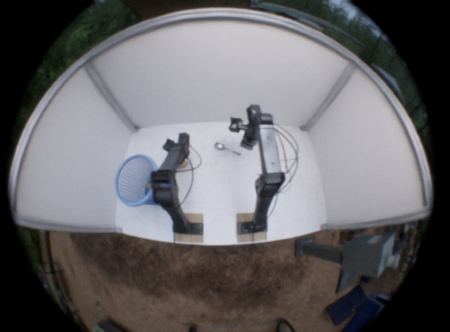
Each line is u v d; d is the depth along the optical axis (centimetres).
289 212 76.1
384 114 23.2
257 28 31.3
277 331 73.2
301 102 73.0
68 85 22.3
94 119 50.5
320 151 84.4
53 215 21.3
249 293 111.3
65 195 31.6
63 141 29.8
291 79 57.0
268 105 80.4
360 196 44.9
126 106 71.4
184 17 24.0
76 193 39.7
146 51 38.3
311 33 24.3
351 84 39.1
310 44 32.1
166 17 22.1
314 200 78.5
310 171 86.2
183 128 97.1
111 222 66.4
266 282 116.4
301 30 24.9
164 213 75.2
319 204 77.4
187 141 66.2
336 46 24.7
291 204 77.9
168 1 44.6
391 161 23.6
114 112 68.5
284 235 71.0
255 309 100.2
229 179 83.5
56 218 22.8
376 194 33.2
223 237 71.2
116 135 75.4
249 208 77.3
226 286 115.8
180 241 68.1
